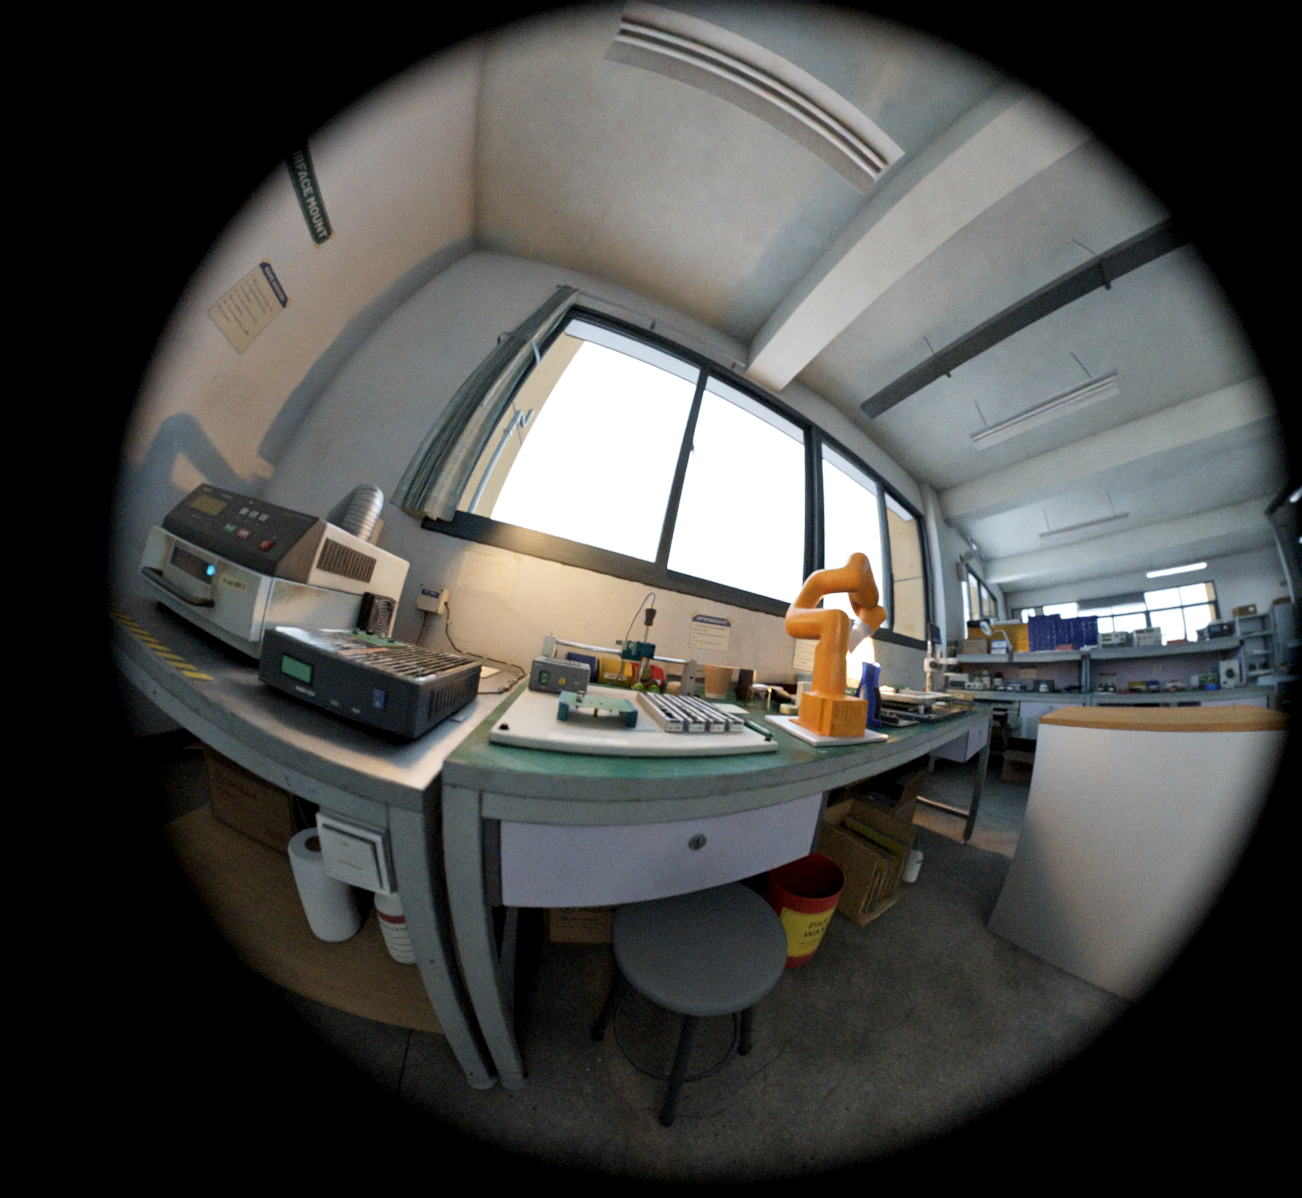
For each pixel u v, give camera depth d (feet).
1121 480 3.941
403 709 0.721
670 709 1.636
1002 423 4.275
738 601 4.242
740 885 1.196
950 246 2.062
